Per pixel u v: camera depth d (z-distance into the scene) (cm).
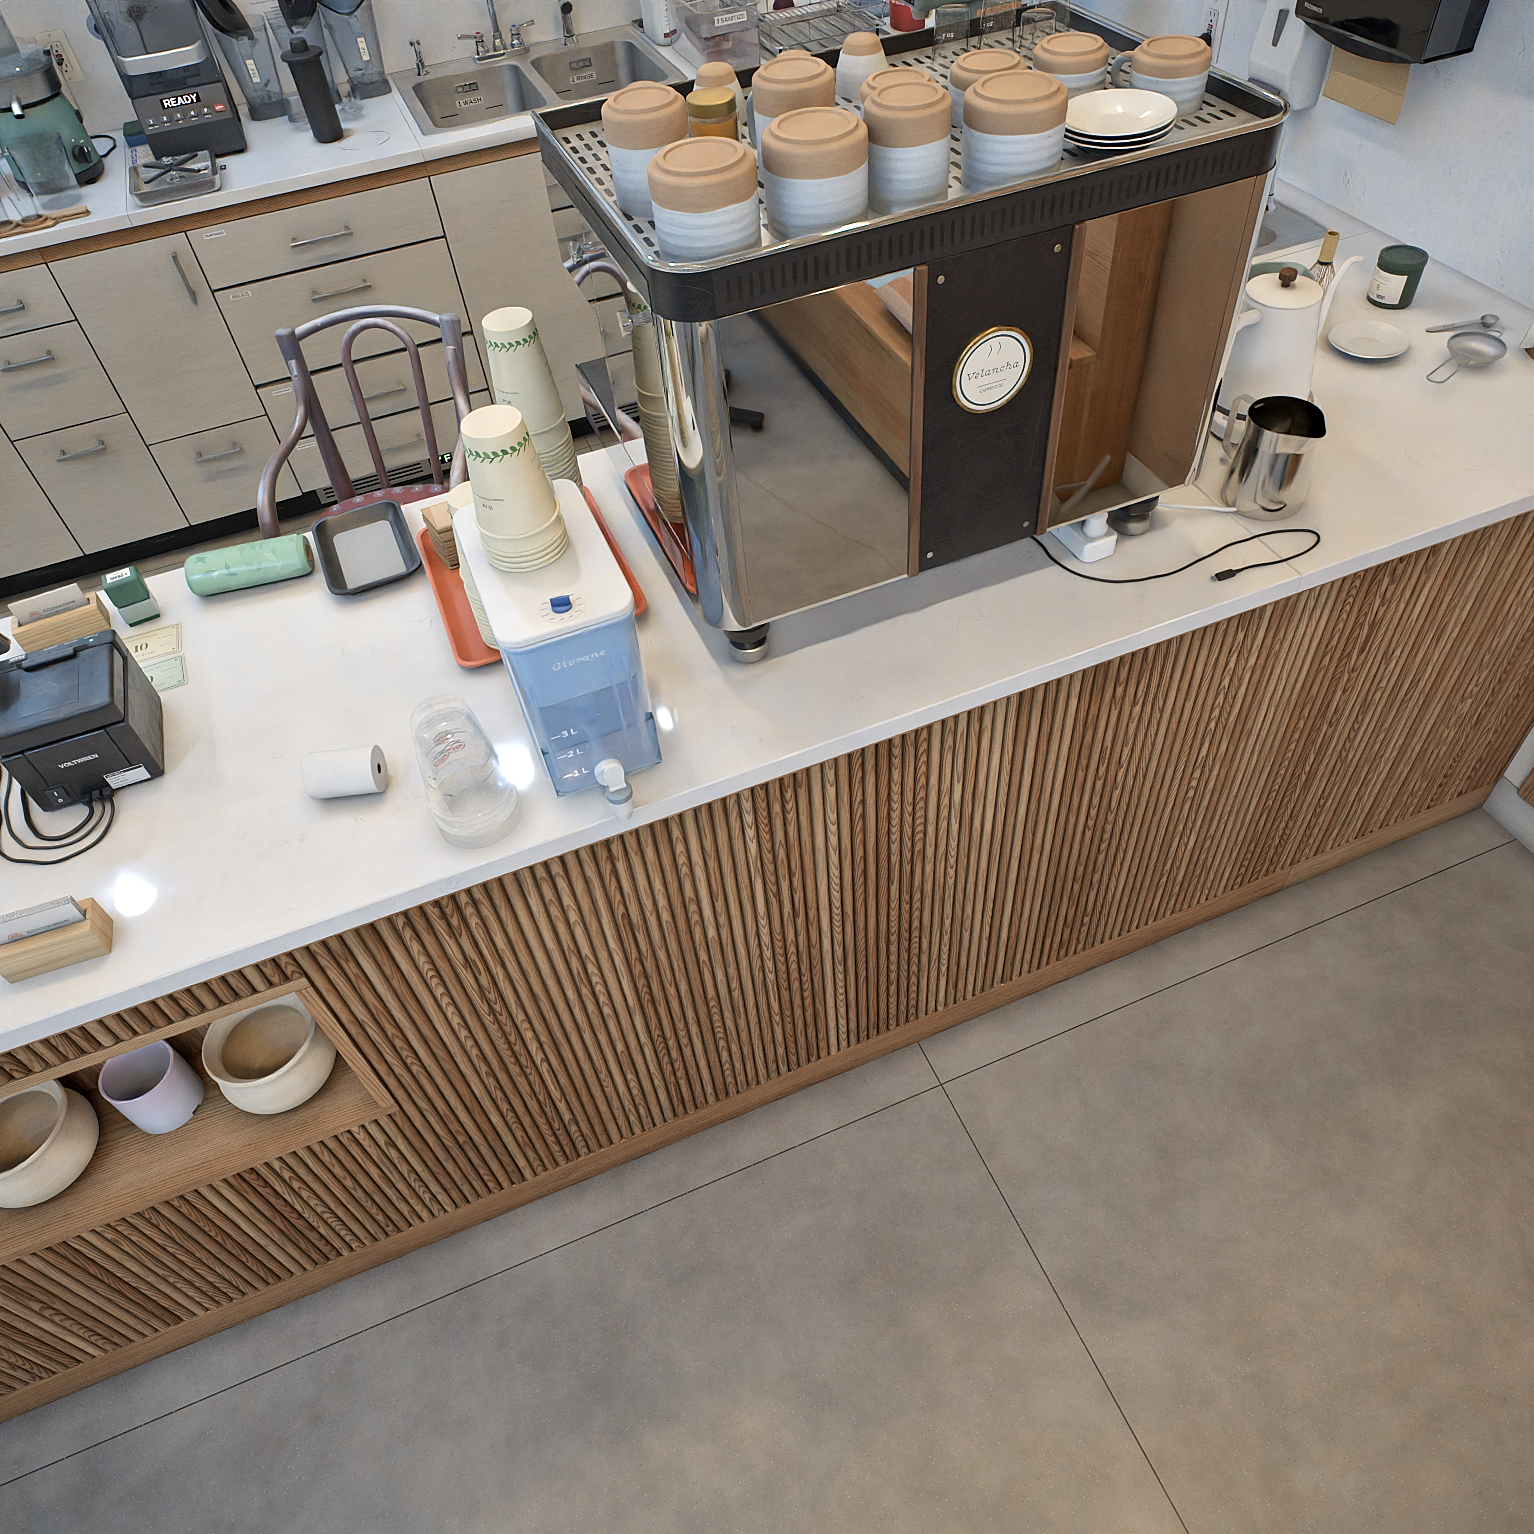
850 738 136.2
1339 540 152.6
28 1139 157.1
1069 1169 190.8
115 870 129.9
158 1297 168.9
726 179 99.4
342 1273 185.5
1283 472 151.0
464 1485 166.6
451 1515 164.2
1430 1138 189.8
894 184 108.8
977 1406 168.5
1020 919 191.9
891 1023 199.2
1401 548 153.0
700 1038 177.8
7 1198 146.1
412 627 154.9
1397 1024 203.8
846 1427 167.9
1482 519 155.6
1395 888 222.8
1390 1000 207.0
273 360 297.6
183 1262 166.1
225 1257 168.4
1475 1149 188.1
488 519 115.5
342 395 310.6
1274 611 157.8
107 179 277.2
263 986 131.3
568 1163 189.3
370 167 273.9
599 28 327.9
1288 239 210.6
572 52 318.3
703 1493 163.7
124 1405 177.3
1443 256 200.2
